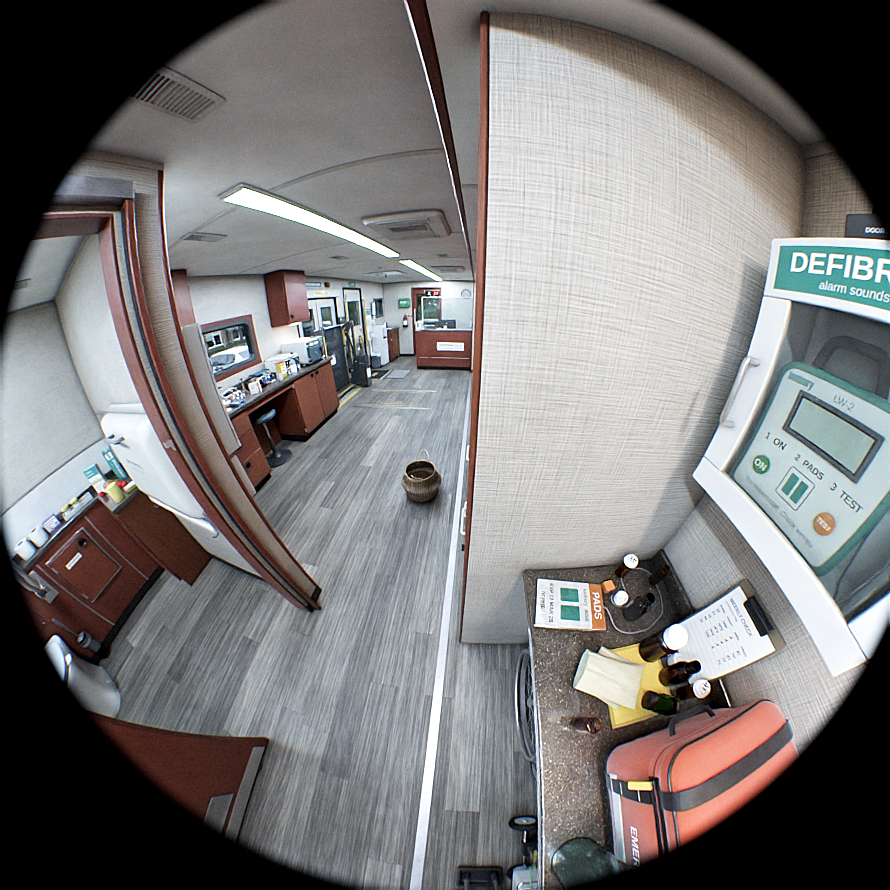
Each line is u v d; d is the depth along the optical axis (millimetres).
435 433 3058
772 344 160
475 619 814
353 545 1604
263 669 740
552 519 459
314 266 2380
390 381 4853
